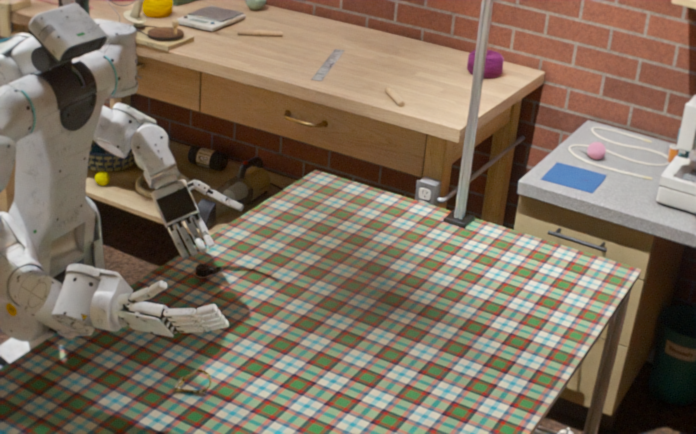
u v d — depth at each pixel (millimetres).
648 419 3206
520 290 2365
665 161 3108
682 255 3358
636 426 3171
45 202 2046
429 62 3354
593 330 2236
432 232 2582
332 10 3685
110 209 4174
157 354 2035
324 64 3252
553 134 3443
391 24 3591
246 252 2422
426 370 2061
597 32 3241
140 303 1728
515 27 3372
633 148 3177
